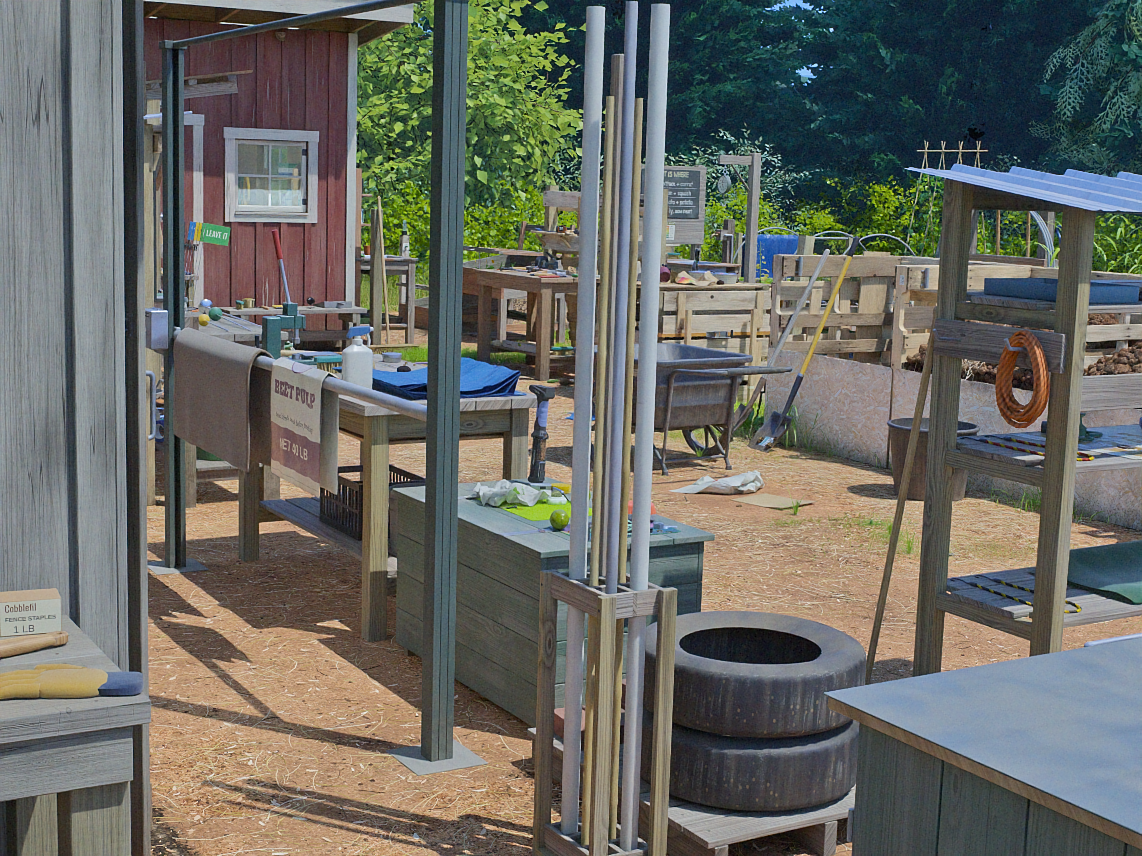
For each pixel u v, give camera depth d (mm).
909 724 2076
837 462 9817
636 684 3727
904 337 9513
